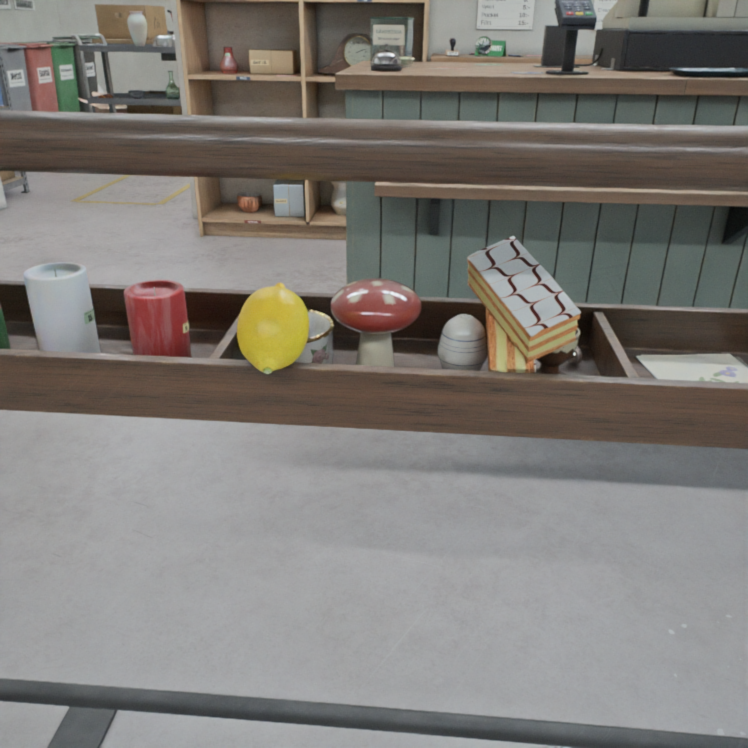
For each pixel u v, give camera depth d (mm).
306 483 1804
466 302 794
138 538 1606
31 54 6592
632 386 618
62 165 533
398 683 1260
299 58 3801
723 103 1829
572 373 744
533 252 2037
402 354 782
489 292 665
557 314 625
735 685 1266
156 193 4837
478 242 2038
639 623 1393
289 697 1232
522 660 1309
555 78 1795
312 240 3833
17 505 1711
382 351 716
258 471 1850
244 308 614
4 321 769
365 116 1915
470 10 3646
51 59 6939
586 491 1786
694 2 2033
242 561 1540
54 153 525
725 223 1958
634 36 1985
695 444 637
